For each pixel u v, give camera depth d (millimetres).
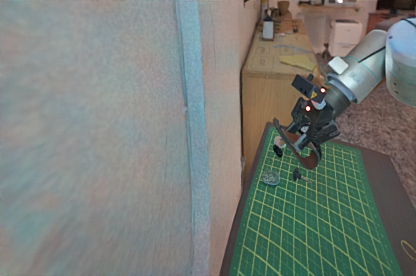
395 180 653
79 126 235
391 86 520
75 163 239
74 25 221
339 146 734
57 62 209
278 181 600
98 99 253
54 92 210
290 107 1165
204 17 456
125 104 296
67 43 216
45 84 203
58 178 229
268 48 1418
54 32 205
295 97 1145
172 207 457
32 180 213
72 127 229
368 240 540
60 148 223
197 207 563
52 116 212
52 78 207
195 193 553
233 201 875
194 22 430
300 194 594
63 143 225
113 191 294
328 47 3192
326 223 548
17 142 197
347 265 508
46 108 206
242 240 518
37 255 238
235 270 491
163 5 380
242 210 563
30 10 190
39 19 195
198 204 560
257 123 1224
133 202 335
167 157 416
